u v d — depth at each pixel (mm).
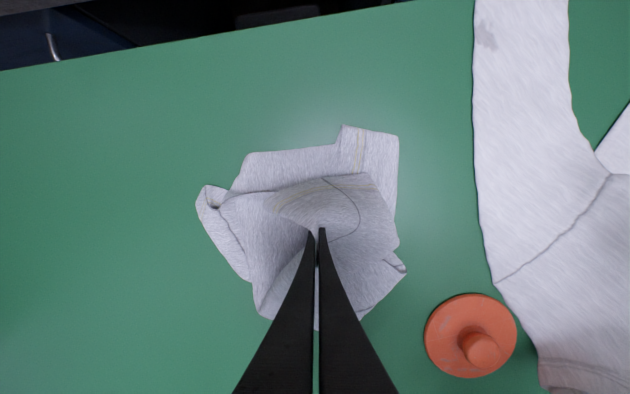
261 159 240
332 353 72
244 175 238
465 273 260
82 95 242
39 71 240
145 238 261
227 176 251
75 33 378
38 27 354
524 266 251
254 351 277
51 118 246
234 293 268
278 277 206
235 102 241
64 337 279
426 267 260
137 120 245
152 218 258
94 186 255
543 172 237
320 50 233
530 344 269
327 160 244
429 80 234
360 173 238
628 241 199
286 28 231
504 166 239
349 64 234
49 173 254
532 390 277
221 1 953
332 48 232
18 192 257
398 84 235
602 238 213
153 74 238
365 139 234
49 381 287
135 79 239
